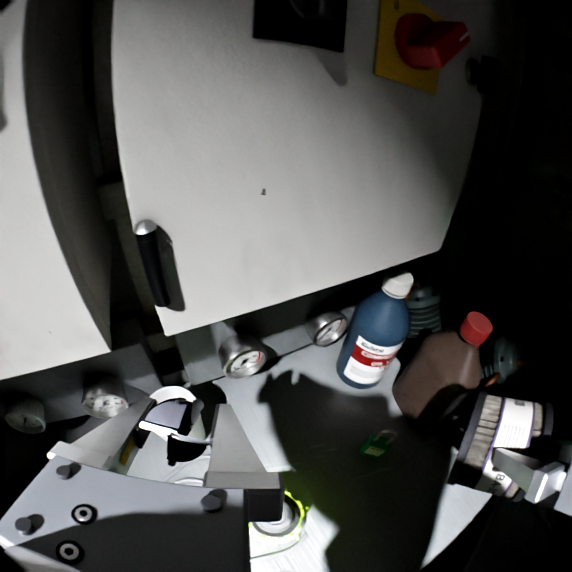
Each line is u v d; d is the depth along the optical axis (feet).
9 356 0.375
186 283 0.511
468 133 0.635
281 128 0.414
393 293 1.125
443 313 4.401
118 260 1.371
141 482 0.197
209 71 0.307
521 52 1.561
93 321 0.451
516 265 3.211
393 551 0.727
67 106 0.387
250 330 1.212
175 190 0.397
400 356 2.118
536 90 1.927
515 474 0.335
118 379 1.005
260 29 0.286
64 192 0.387
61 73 0.317
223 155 0.400
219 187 0.431
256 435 1.241
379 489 1.001
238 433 0.368
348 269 0.724
